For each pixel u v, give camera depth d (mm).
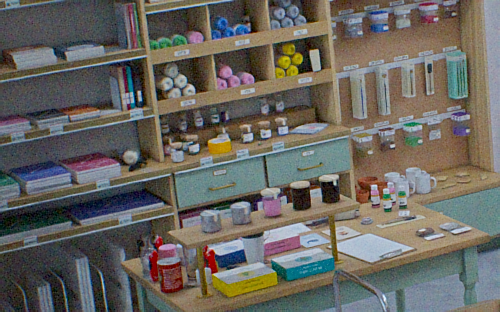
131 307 7109
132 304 7436
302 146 7307
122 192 7327
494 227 8014
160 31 7253
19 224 6858
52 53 6742
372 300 7486
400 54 7966
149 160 7148
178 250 5700
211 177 7105
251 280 5354
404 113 8056
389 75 7958
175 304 5303
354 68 7841
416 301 7419
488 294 7430
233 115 7544
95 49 6837
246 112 7577
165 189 7100
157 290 5465
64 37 7017
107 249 7199
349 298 5588
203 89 7308
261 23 7298
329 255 5531
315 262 5476
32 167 6935
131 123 7276
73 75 7078
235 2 7421
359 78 7755
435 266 5756
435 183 7845
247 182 7207
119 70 6941
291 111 7596
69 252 7027
